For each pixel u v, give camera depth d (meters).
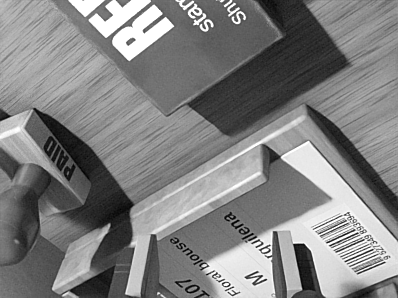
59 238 0.337
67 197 0.284
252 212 0.291
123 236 0.295
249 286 0.328
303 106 0.261
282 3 0.235
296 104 0.265
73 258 0.319
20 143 0.265
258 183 0.251
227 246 0.309
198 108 0.271
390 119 0.265
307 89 0.259
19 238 0.236
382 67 0.249
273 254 0.219
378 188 0.292
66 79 0.267
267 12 0.217
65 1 0.220
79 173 0.292
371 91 0.257
